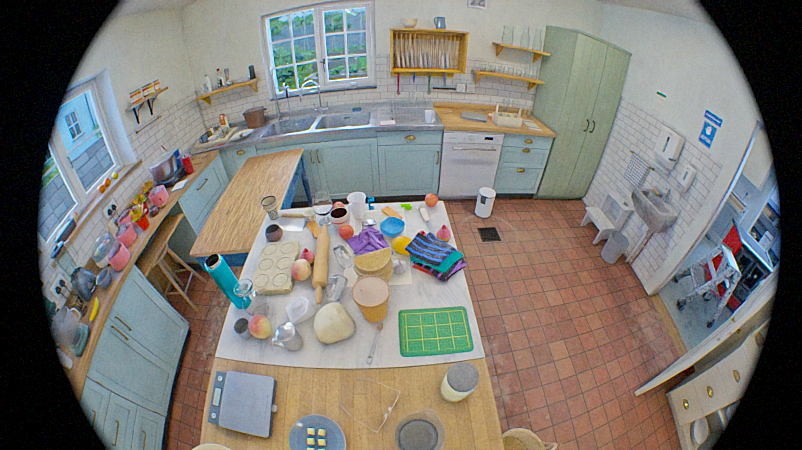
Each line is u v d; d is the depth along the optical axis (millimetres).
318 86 2296
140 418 698
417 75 2375
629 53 1578
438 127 2211
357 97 2503
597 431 1090
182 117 1933
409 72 2347
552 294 1962
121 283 867
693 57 870
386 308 837
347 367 732
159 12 1024
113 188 1103
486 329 1763
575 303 1881
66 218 700
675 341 1432
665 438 842
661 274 1704
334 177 2509
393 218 1195
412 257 1044
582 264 2194
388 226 1197
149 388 893
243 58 1970
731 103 667
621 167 2205
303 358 741
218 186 2086
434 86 2429
